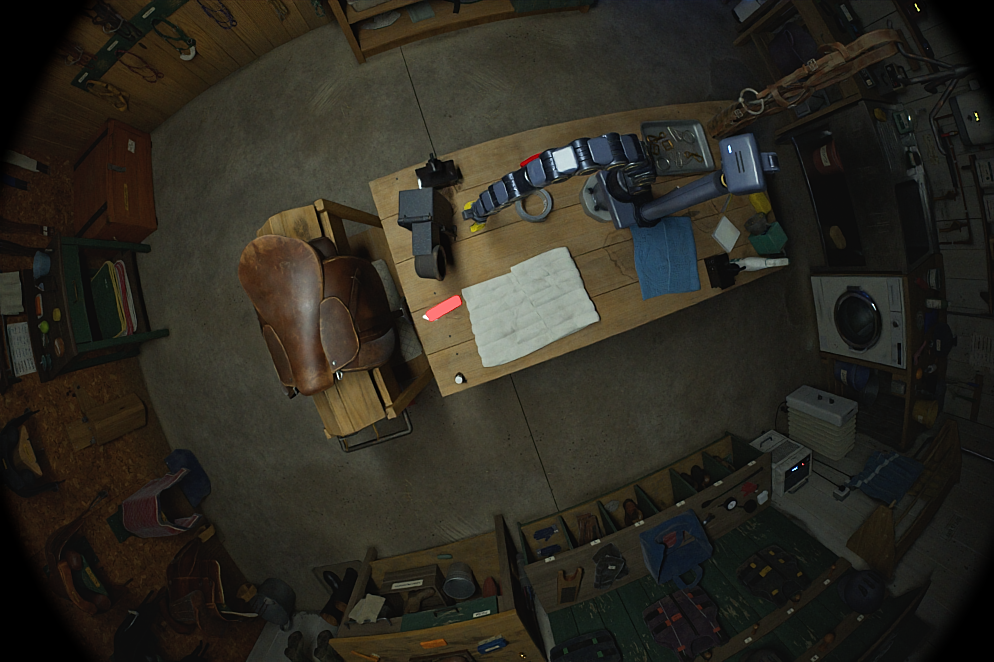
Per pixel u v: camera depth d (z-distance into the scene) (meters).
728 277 1.163
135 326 1.524
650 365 2.094
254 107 1.675
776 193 2.064
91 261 1.378
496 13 1.653
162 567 1.292
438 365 1.173
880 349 1.609
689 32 1.873
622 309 1.211
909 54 0.227
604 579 1.656
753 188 0.488
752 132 1.999
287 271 0.905
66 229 1.117
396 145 1.815
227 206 1.737
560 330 1.174
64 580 0.401
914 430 1.429
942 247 1.218
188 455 1.790
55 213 0.995
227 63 1.491
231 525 1.953
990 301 0.813
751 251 1.240
